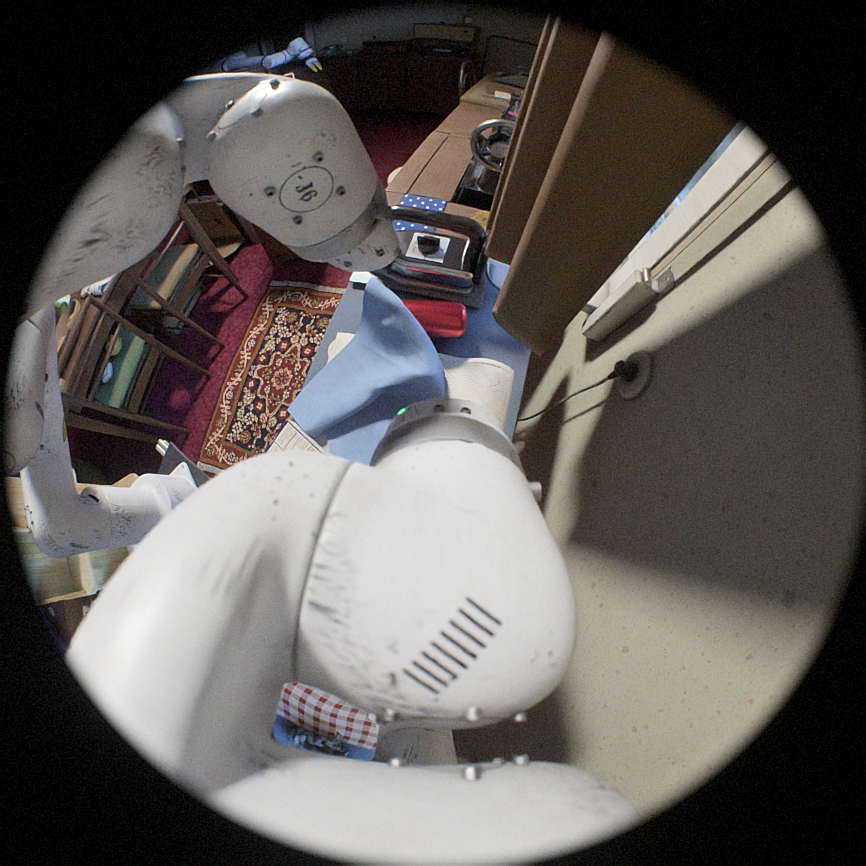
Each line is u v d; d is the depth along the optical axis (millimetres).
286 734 321
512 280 224
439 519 70
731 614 131
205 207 1019
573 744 208
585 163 99
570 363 656
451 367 455
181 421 1213
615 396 431
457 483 86
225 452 1208
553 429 668
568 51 60
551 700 300
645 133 63
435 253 420
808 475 98
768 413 149
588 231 137
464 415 126
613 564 321
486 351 464
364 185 118
